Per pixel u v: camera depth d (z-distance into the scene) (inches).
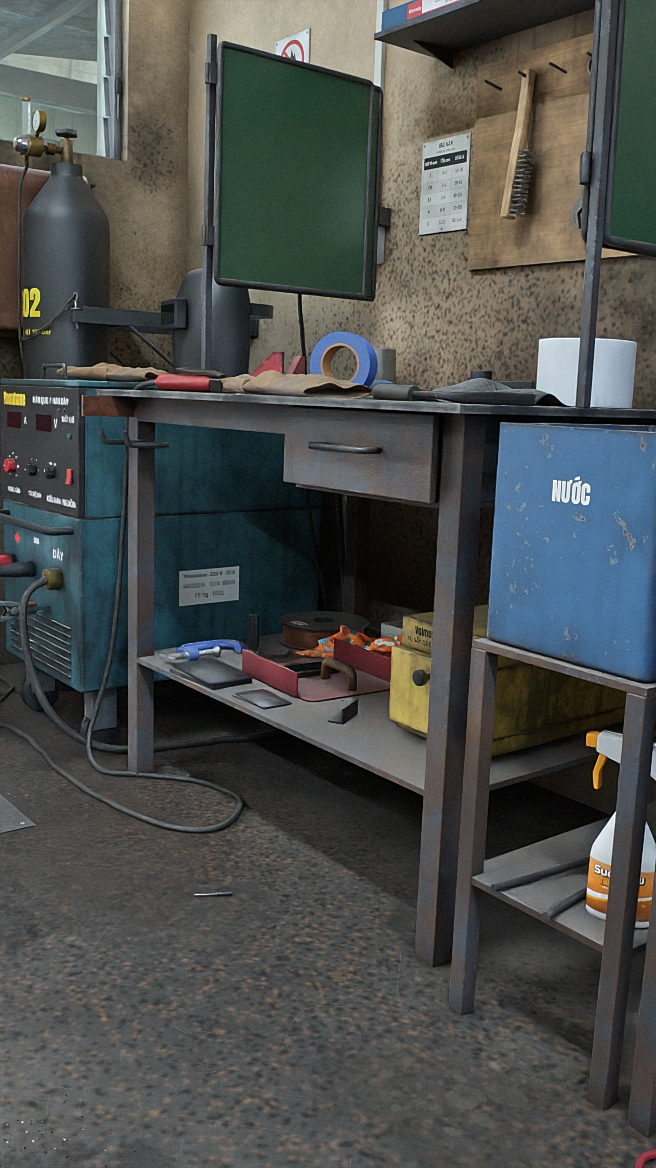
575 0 75.65
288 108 87.30
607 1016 46.80
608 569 45.46
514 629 50.07
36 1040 51.11
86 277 103.48
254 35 111.00
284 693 76.16
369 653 81.43
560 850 56.69
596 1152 44.67
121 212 119.48
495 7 77.77
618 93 54.77
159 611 92.53
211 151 84.23
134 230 120.82
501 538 50.26
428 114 91.64
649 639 44.22
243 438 95.03
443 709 56.71
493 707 52.09
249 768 89.65
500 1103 47.74
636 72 55.72
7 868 69.35
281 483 98.42
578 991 57.20
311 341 107.48
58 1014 53.35
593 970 59.39
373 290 96.79
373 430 58.45
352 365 102.65
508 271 85.96
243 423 69.75
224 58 82.92
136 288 122.16
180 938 61.37
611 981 46.47
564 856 55.95
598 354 63.58
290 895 67.20
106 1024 52.68
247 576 97.74
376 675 80.86
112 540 88.60
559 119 79.98
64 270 102.45
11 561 97.84
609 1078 47.19
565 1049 51.95
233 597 97.12
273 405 66.88
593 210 55.31
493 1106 47.51
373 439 58.51
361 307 100.88
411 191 94.14
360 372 84.07
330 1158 43.86
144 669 85.27
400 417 56.60
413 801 83.63
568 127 79.38
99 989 55.77
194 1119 45.95
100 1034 51.83
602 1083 47.31
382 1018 54.13
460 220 89.49
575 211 78.01
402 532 98.87
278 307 111.51
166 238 123.47
